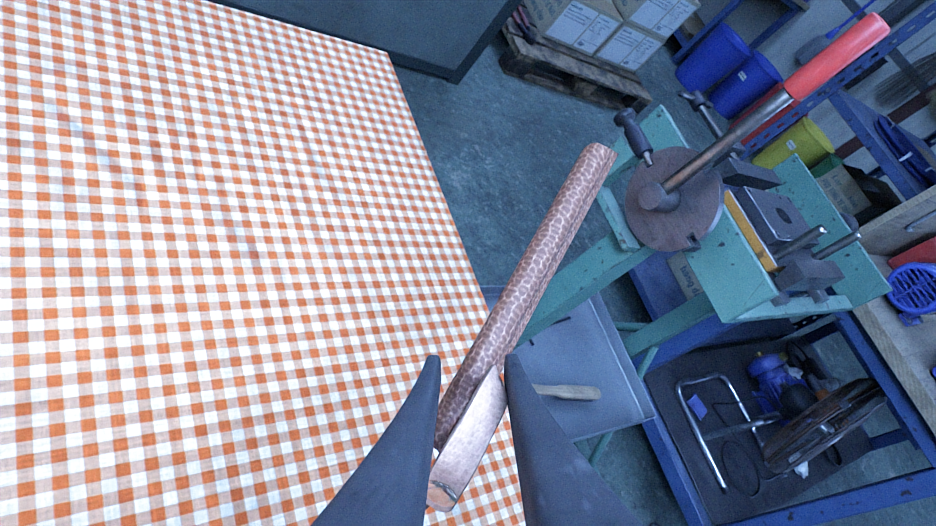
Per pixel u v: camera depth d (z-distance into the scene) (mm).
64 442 414
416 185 791
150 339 485
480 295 749
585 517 79
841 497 1369
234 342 526
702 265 822
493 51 2838
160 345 487
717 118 4475
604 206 838
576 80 3065
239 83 700
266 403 513
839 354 3359
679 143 853
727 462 1851
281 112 715
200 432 469
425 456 104
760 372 2154
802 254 1001
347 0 1937
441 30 2183
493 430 132
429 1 2050
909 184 1601
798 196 1206
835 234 1153
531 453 99
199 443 465
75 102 561
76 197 512
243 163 639
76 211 506
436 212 785
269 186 643
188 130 620
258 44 757
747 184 1041
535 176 2441
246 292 559
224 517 447
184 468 449
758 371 2157
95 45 609
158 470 438
